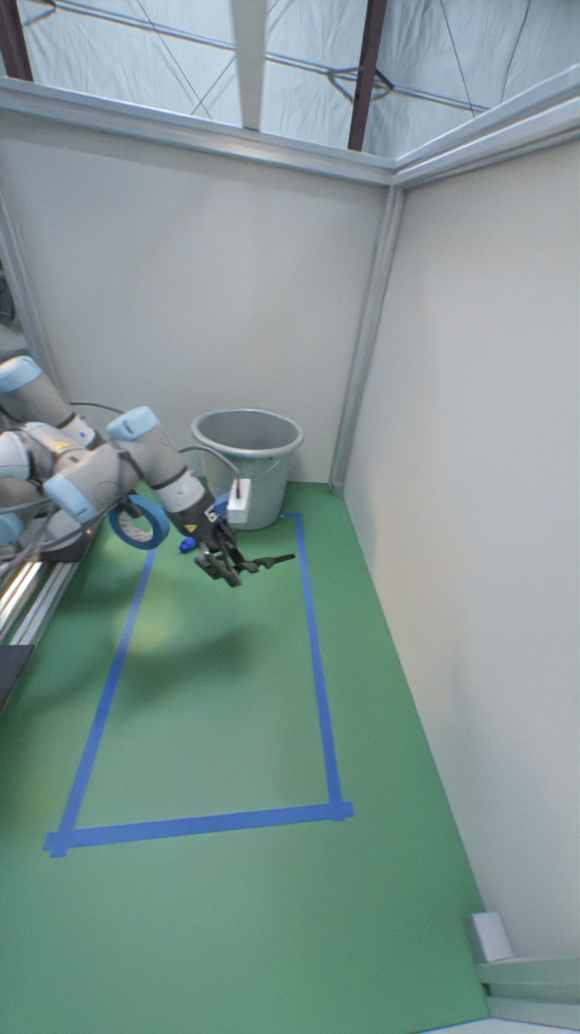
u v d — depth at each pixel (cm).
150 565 88.3
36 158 73.2
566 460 38.1
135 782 54.1
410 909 47.3
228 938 43.4
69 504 42.1
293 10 646.8
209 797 53.9
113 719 60.5
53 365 95.7
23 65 639.1
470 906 48.3
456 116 752.4
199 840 50.0
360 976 42.4
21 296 84.6
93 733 58.5
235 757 58.4
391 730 64.9
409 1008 41.0
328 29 664.0
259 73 46.4
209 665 70.1
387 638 80.5
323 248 87.5
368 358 101.0
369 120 741.9
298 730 62.9
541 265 42.1
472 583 53.1
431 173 62.3
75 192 76.9
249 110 60.8
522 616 43.4
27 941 41.3
